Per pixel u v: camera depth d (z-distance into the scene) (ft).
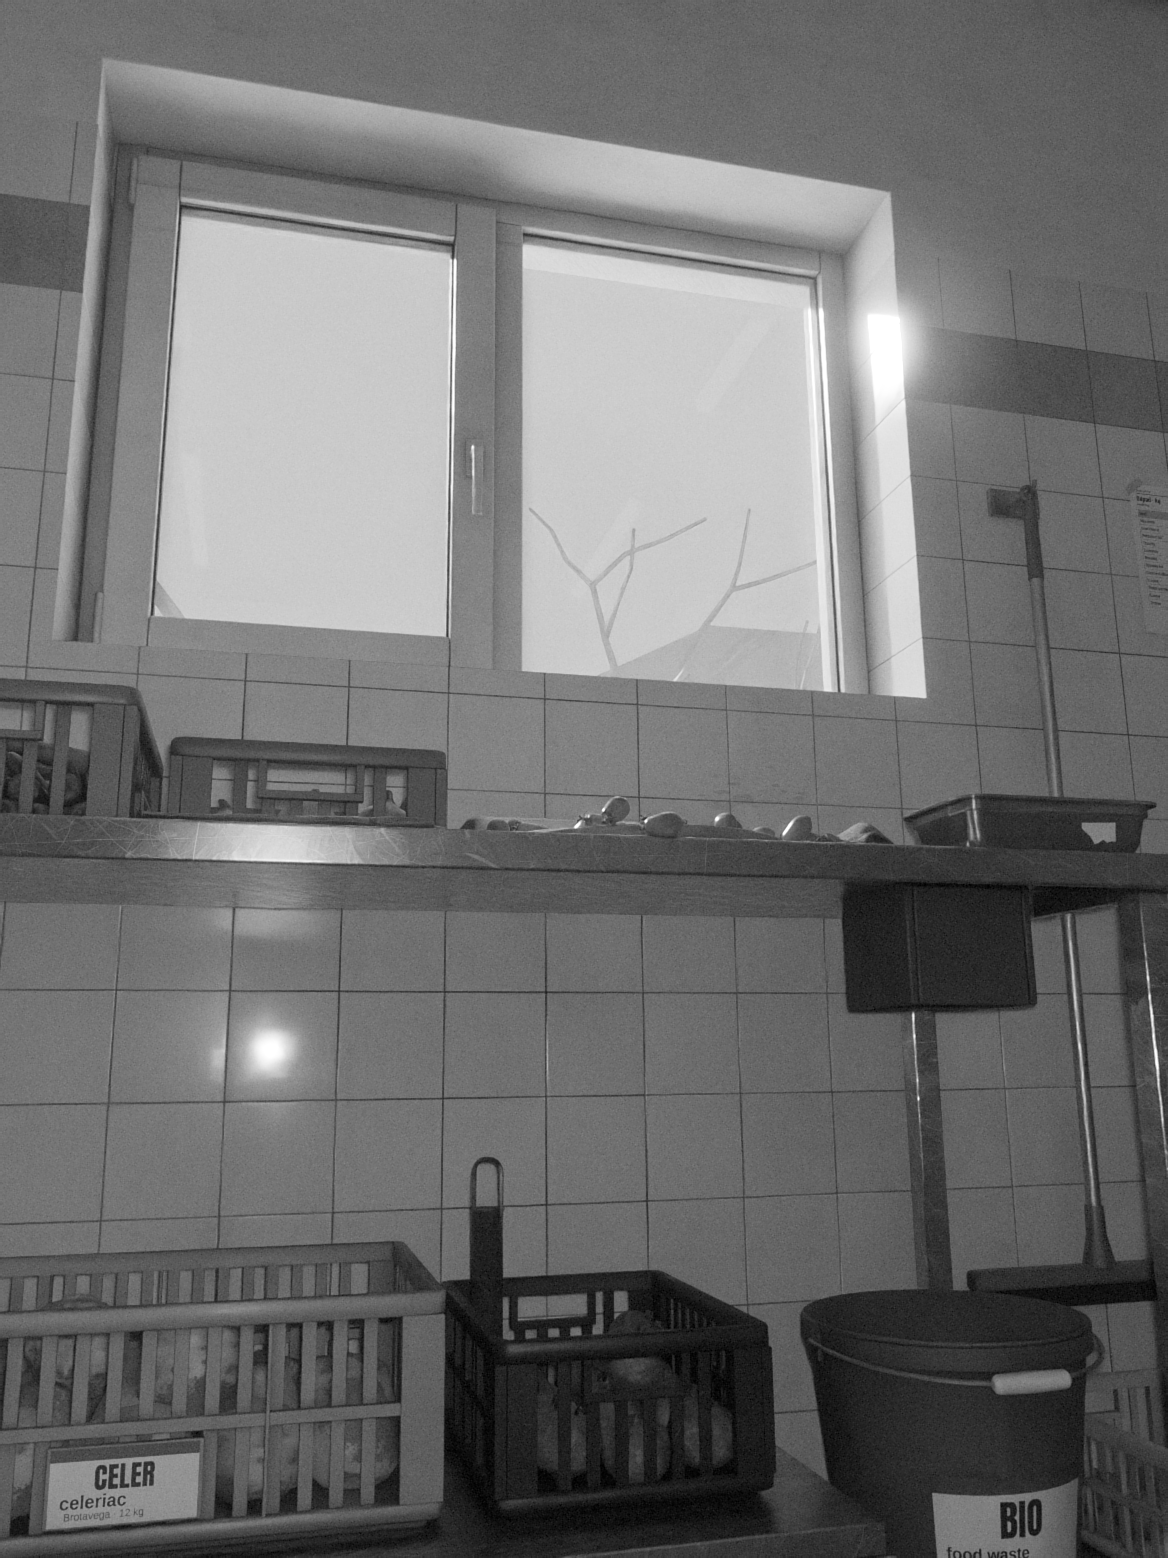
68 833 3.803
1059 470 7.724
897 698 7.102
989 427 7.663
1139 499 7.824
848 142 7.882
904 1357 4.741
